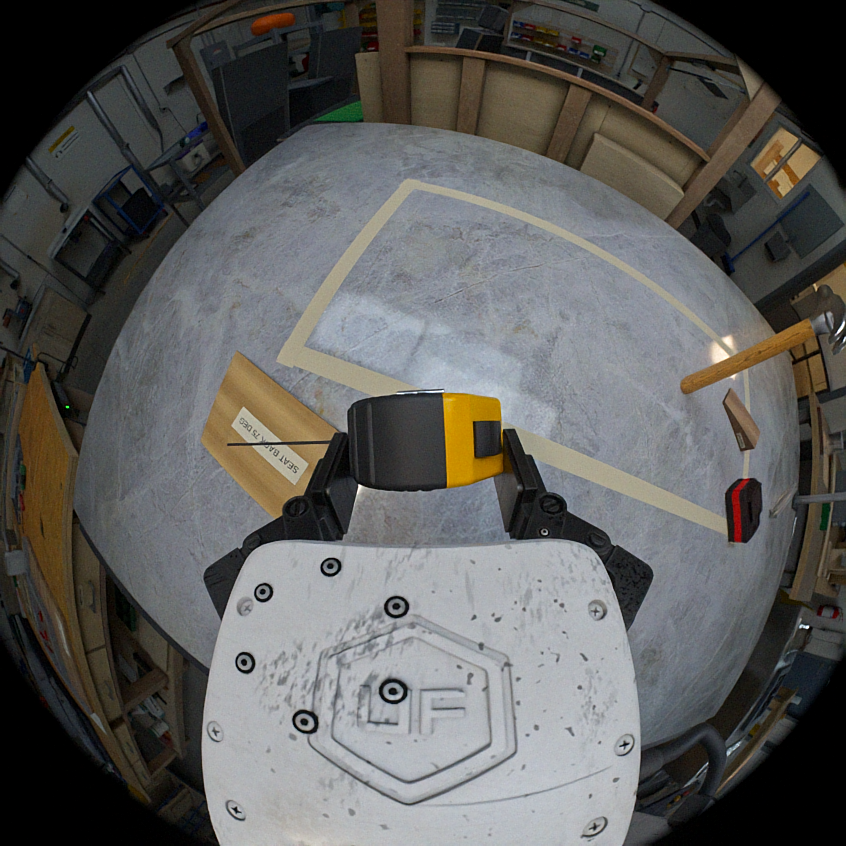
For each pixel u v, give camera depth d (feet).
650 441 1.076
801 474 2.243
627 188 1.594
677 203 1.371
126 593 0.838
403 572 0.193
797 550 1.002
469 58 0.994
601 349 1.157
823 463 0.985
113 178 2.595
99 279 4.698
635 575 0.223
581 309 1.196
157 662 2.171
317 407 1.080
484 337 1.148
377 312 1.163
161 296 1.208
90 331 4.399
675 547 0.973
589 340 1.163
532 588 0.175
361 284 1.192
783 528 0.942
